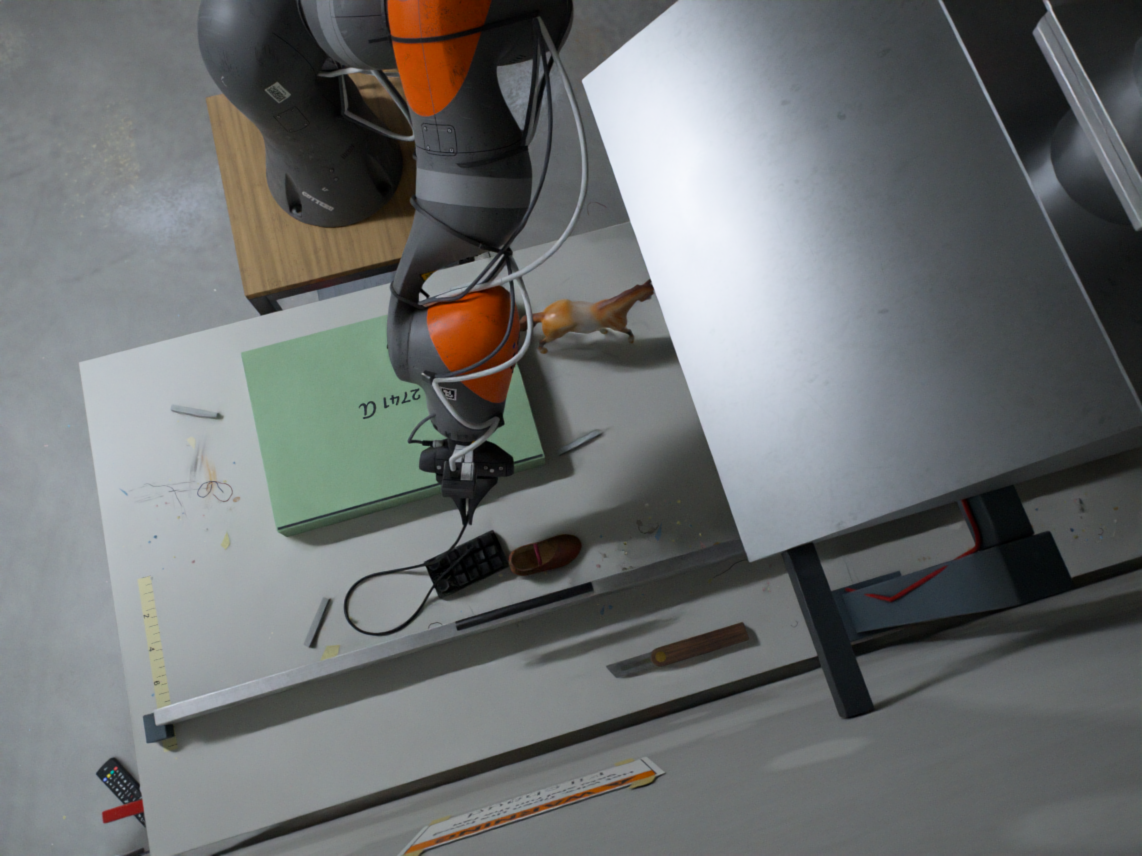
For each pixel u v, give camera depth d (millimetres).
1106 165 538
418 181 1010
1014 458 618
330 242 1528
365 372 1388
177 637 1319
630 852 451
